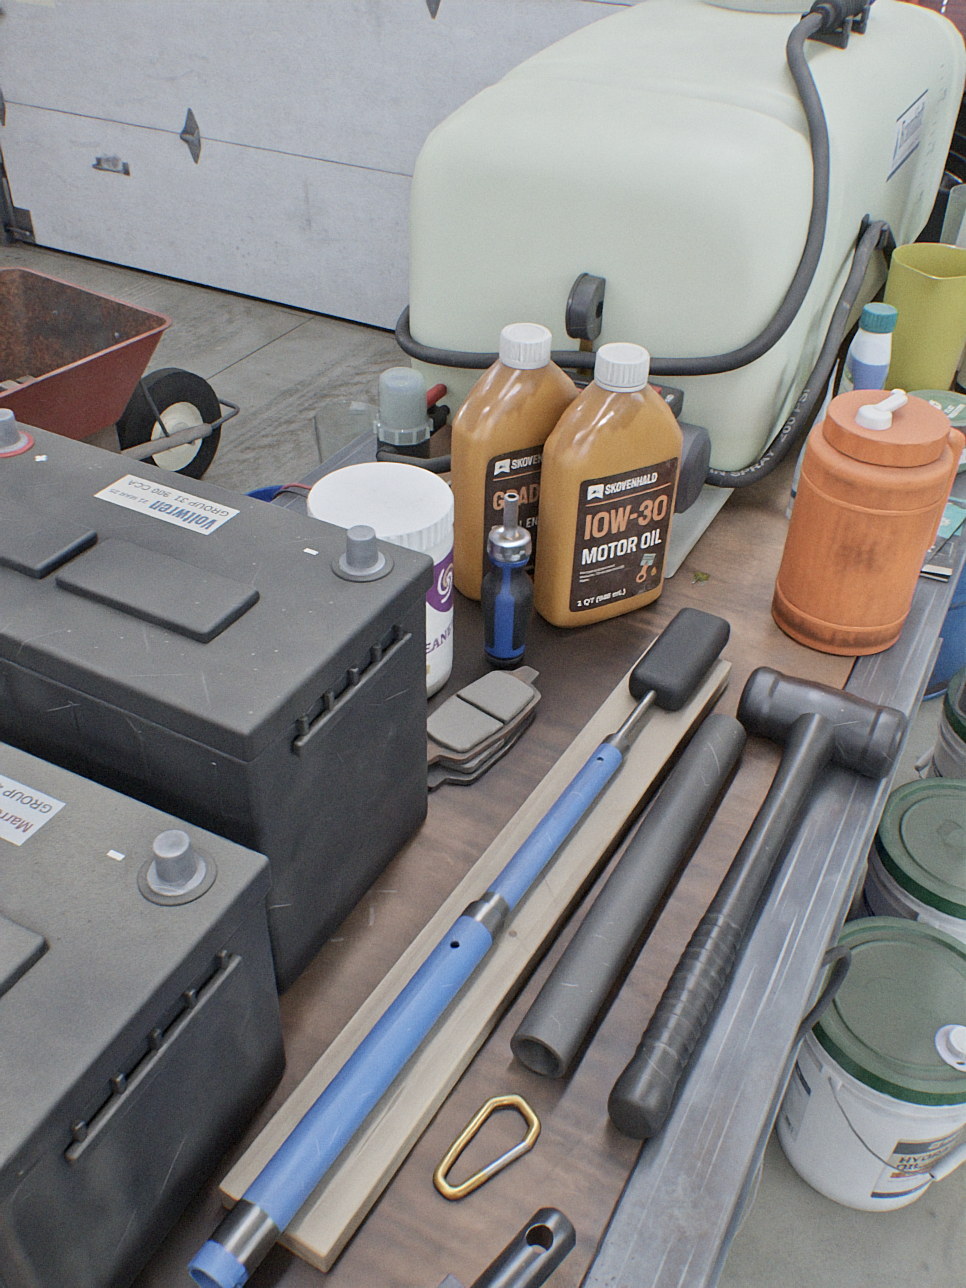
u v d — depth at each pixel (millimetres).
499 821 777
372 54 3910
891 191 1268
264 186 4401
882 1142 1698
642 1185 583
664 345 1030
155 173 4610
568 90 1040
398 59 3877
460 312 1111
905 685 903
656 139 965
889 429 836
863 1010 1695
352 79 3994
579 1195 577
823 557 886
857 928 1802
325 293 4537
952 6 3151
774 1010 666
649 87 1050
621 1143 599
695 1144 601
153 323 2898
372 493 812
